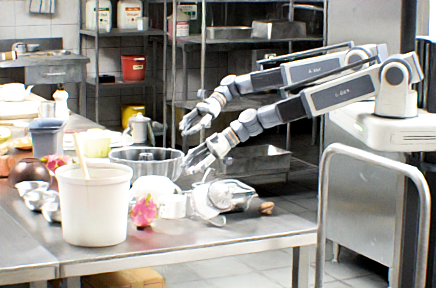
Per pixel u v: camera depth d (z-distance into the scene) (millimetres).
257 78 3494
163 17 8195
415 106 2969
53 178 3426
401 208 4547
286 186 6837
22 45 7355
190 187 3336
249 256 5251
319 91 3010
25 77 7103
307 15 8831
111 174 2784
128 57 7806
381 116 2976
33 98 5079
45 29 7770
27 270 2474
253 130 3109
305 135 8750
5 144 4004
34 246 2633
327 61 3336
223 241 2725
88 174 2788
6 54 7047
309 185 6877
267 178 7069
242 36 6240
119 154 3446
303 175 7182
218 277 4901
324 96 3009
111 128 8023
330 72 3028
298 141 8467
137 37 8146
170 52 8306
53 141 3623
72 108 7992
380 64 2956
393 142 2883
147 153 3393
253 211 3042
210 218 2898
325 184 2665
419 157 3215
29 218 2908
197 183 3095
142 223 2818
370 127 2926
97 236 2637
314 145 8304
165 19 7748
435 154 3123
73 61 7210
